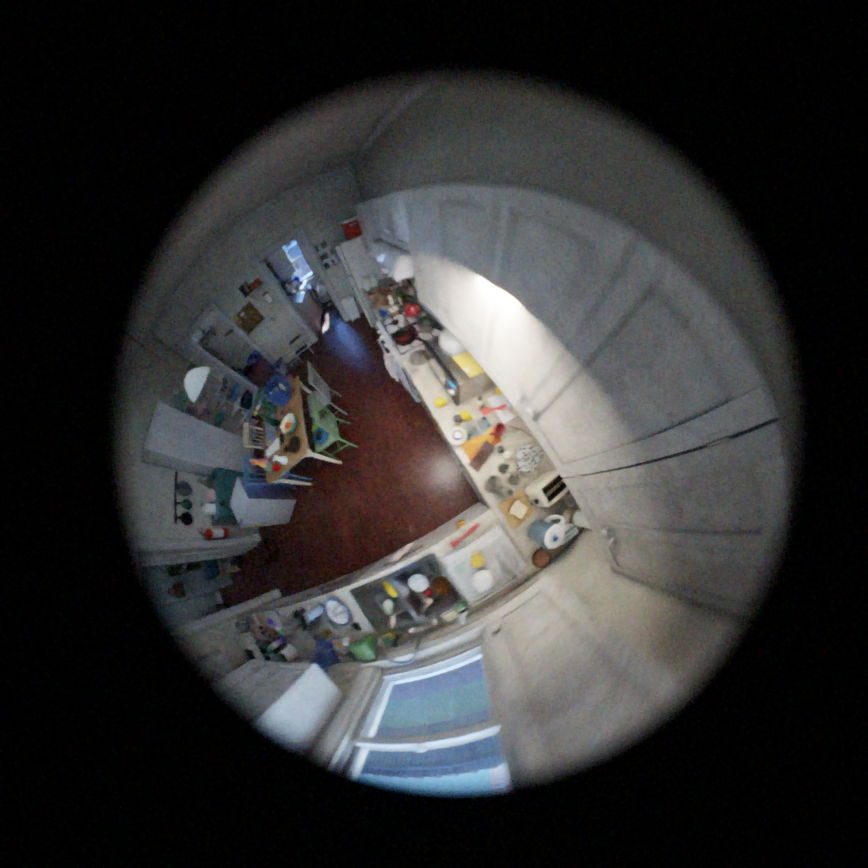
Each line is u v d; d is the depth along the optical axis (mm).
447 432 1252
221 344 1765
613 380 295
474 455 1198
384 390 2419
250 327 1555
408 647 657
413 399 2365
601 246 148
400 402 2352
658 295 121
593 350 301
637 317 178
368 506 1899
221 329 1556
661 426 217
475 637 626
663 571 234
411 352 1501
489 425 1269
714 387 90
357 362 2617
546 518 1050
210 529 700
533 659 215
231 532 1066
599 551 694
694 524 150
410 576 1077
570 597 350
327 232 1350
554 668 161
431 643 658
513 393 735
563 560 862
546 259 262
